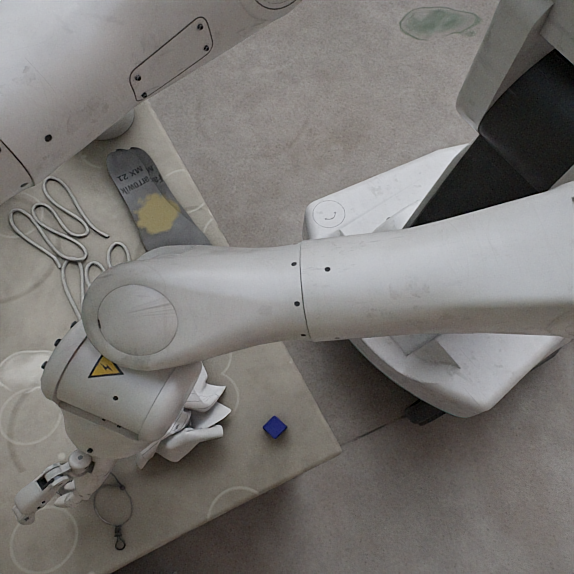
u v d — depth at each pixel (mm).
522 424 1455
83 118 306
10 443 694
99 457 498
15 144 287
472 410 1119
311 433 687
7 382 714
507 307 370
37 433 696
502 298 368
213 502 668
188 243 752
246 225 1627
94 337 411
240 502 669
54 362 431
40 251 762
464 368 1122
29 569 656
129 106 331
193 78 1769
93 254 760
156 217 762
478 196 770
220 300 398
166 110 1740
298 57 1781
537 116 622
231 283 399
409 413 1348
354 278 390
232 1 334
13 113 282
